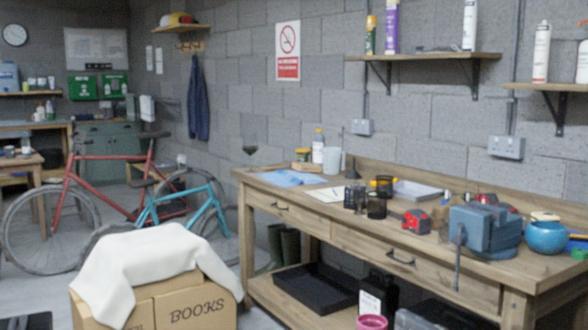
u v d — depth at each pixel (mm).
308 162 3009
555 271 1395
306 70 3182
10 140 5659
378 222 1865
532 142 1934
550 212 1871
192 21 4577
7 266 3627
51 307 2993
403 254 1791
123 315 2303
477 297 1533
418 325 1972
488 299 1499
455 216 1474
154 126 6000
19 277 3432
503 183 2063
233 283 2628
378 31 2592
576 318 1747
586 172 1770
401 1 2438
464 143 2209
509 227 1515
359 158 2787
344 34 2826
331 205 2106
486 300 1506
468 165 2203
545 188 1909
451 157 2279
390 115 2585
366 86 2717
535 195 1916
